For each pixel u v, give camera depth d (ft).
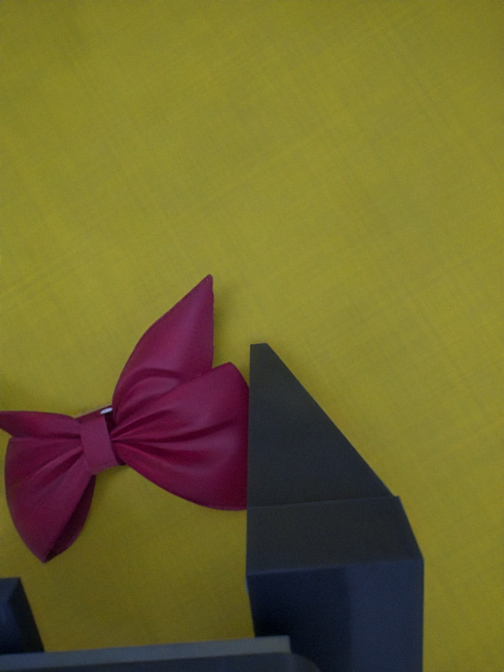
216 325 0.543
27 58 0.590
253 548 0.258
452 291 0.517
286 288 0.537
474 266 0.516
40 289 0.570
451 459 0.506
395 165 0.532
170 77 0.568
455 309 0.515
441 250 0.521
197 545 0.531
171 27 0.571
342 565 0.242
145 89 0.570
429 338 0.516
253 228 0.545
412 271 0.523
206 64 0.564
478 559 0.498
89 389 0.556
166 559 0.534
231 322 0.542
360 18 0.546
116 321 0.557
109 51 0.578
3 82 0.592
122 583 0.538
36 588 0.548
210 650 0.217
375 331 0.523
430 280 0.520
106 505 0.545
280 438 0.361
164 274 0.554
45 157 0.579
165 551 0.534
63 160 0.577
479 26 0.531
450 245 0.520
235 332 0.541
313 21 0.552
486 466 0.502
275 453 0.346
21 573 0.552
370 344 0.523
